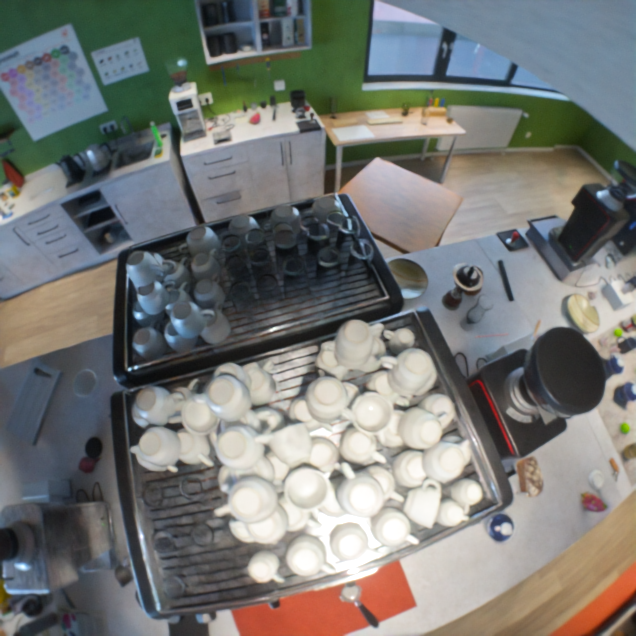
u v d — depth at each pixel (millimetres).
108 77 1785
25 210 1913
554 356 589
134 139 2241
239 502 438
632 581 1322
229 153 2274
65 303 2498
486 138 3478
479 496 548
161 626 771
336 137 2552
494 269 1619
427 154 3610
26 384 1196
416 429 563
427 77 2779
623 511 1615
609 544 1504
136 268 668
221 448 478
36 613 673
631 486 1001
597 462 1082
